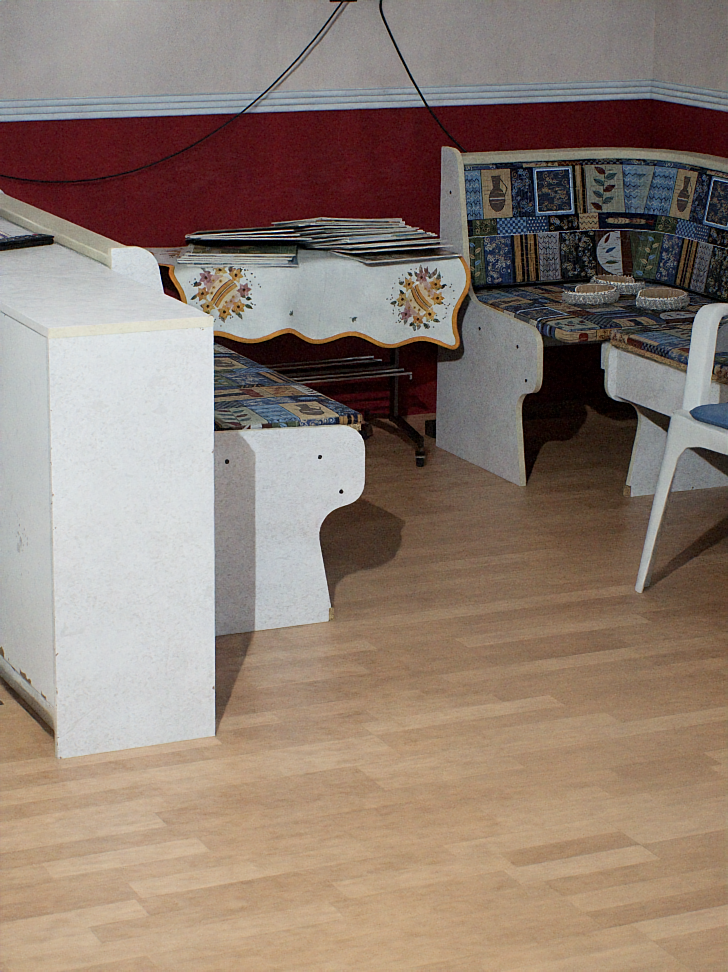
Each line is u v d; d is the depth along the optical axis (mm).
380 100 6645
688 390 5357
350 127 6637
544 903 3800
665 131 6971
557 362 7095
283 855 3972
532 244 6609
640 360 6019
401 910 3769
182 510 4372
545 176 6615
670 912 3773
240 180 6536
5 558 4571
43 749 4430
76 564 4308
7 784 4261
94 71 6291
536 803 4203
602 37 6905
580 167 6659
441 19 6678
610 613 5270
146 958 3595
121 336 4243
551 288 6614
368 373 6513
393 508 6102
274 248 6323
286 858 3960
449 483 6353
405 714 4634
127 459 4303
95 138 6335
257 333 6169
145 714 4436
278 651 4993
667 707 4688
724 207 6411
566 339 6083
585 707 4683
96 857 3955
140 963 3578
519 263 6596
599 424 7038
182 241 6506
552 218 6631
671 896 3831
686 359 5770
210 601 4439
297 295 6210
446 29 6691
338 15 6545
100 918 3728
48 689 4399
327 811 4157
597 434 6915
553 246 6637
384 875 3898
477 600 5352
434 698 4724
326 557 5668
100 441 4272
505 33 6771
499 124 6830
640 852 4000
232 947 3634
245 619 5106
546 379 7093
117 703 4407
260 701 4696
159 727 4455
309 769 4348
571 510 6103
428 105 6710
